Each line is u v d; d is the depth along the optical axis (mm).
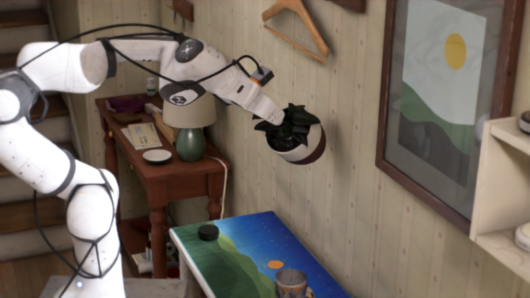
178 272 3272
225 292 2110
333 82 2060
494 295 1532
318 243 2297
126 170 3853
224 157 3020
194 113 2798
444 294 1701
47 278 3648
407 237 1815
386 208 1889
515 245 1289
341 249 2157
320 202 2244
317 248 2309
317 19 2096
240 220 2496
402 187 1805
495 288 1526
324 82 2110
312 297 2038
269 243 2361
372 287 2015
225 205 3095
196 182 2925
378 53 1821
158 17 3630
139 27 3613
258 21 2495
